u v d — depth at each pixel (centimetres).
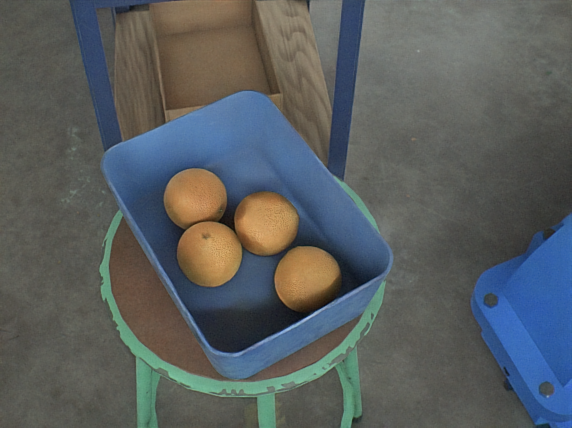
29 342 158.0
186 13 168.9
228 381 85.7
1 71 207.4
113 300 92.2
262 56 165.7
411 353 157.1
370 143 192.2
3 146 191.1
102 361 155.7
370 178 185.5
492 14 222.3
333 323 86.3
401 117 197.5
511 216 178.4
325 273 86.0
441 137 193.4
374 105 200.0
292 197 100.4
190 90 161.6
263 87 162.2
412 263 170.7
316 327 83.7
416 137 193.4
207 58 167.4
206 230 89.1
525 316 130.8
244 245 92.3
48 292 165.6
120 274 93.9
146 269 94.4
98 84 127.5
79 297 165.0
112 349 157.4
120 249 96.1
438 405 149.8
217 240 88.5
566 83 205.3
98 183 184.2
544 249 127.6
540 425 146.5
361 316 90.5
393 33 216.9
